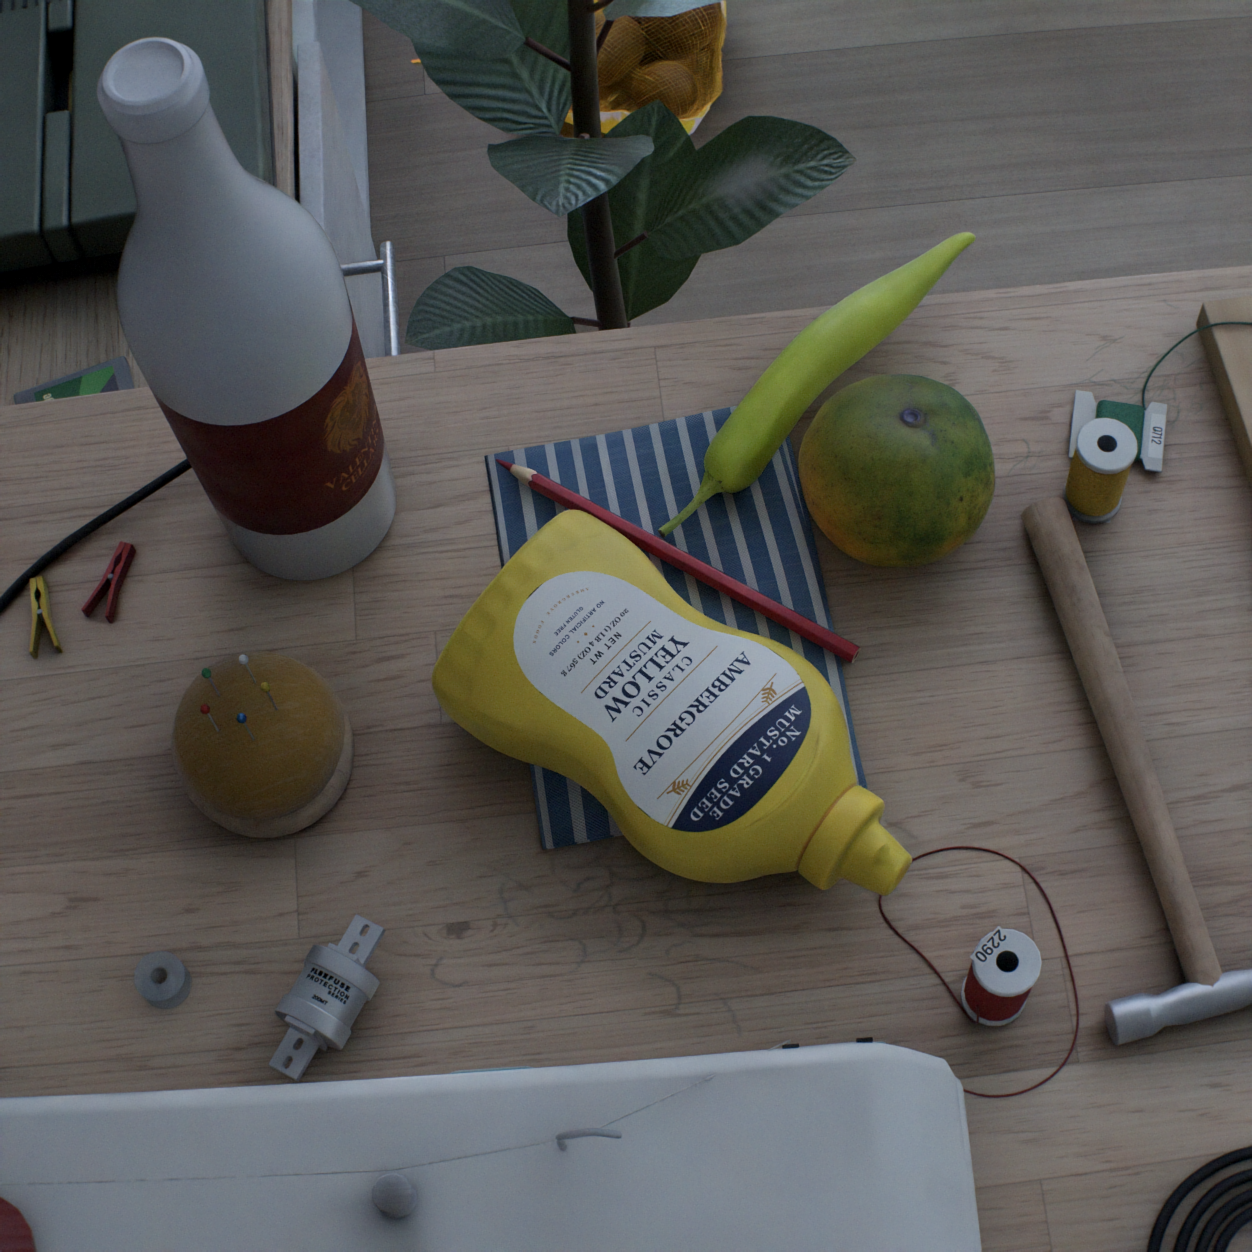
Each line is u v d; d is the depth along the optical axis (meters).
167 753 0.840
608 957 0.792
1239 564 0.848
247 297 0.699
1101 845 0.800
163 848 0.822
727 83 1.913
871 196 1.847
